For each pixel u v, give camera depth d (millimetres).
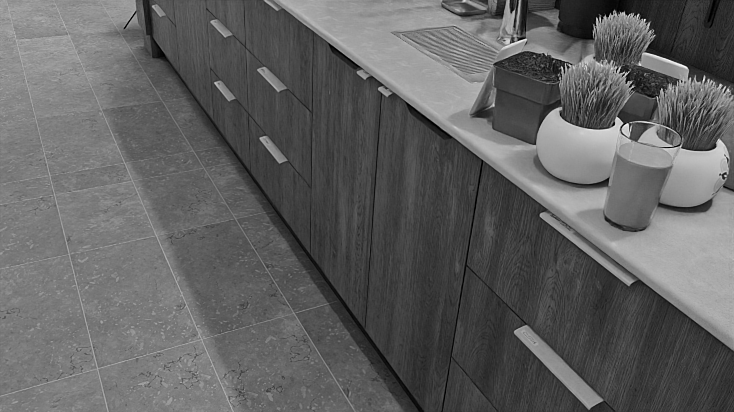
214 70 2920
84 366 1988
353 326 2194
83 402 1877
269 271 2412
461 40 1780
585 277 1107
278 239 2579
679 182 1069
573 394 1194
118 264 2400
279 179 2423
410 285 1672
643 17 1806
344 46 1694
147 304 2231
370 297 1907
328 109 1907
